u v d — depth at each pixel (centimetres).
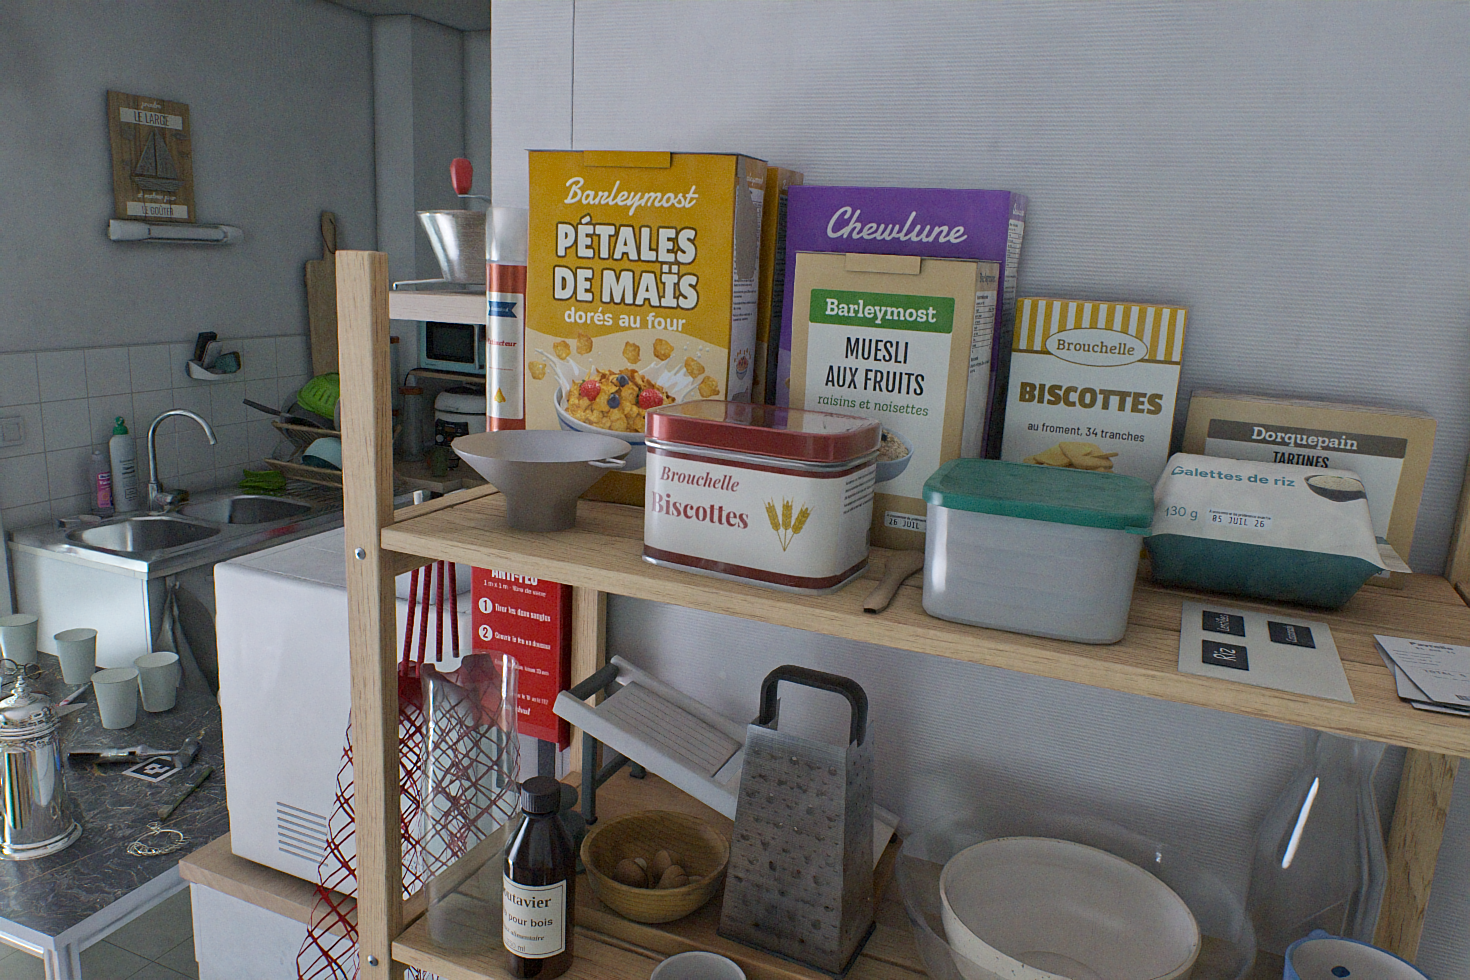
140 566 295.7
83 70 320.1
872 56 93.0
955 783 102.8
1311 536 67.6
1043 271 90.7
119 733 224.4
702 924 87.8
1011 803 100.9
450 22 427.2
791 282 89.9
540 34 105.4
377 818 84.3
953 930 78.1
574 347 88.5
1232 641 63.4
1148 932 83.9
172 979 261.5
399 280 441.4
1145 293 87.8
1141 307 78.0
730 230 81.7
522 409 106.9
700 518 70.8
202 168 362.0
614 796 107.5
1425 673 59.1
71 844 183.4
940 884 82.1
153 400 356.1
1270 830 91.9
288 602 141.4
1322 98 80.3
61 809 182.4
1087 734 96.7
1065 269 89.9
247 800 152.3
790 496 67.4
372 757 83.3
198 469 376.2
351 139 421.8
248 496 376.5
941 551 78.4
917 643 63.5
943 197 83.3
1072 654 60.2
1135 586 74.3
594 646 112.4
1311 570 68.1
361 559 79.7
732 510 69.5
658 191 83.1
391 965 87.4
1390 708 54.9
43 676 250.4
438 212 125.0
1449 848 86.5
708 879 85.9
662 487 71.8
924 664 101.7
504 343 105.2
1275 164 82.4
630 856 94.4
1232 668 59.0
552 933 81.8
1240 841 93.0
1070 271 89.8
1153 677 58.4
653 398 86.7
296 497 376.9
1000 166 90.5
